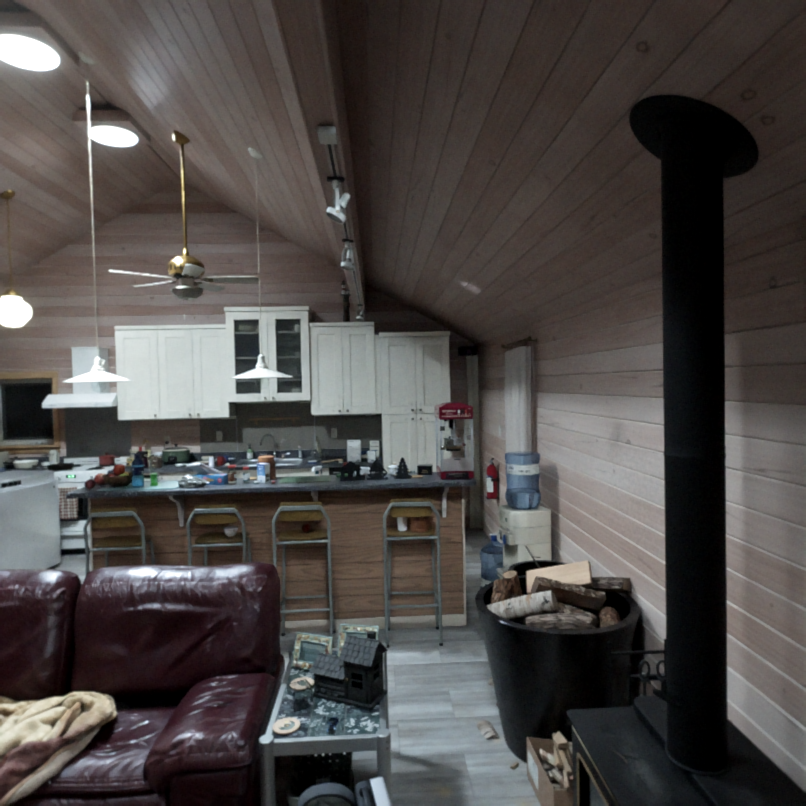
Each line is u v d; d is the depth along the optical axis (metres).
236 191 5.753
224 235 6.951
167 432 6.975
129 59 3.529
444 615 4.266
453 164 2.567
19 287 6.845
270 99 2.958
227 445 7.008
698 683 1.579
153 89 3.872
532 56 1.628
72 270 6.871
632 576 2.887
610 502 3.139
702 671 1.575
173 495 3.952
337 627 4.228
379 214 3.915
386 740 2.089
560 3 1.398
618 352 2.990
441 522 4.259
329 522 3.914
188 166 5.810
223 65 2.852
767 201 1.698
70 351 6.893
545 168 2.183
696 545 1.570
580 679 2.530
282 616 4.162
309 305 7.024
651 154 1.771
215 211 6.939
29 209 5.805
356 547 4.231
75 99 4.782
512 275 3.671
